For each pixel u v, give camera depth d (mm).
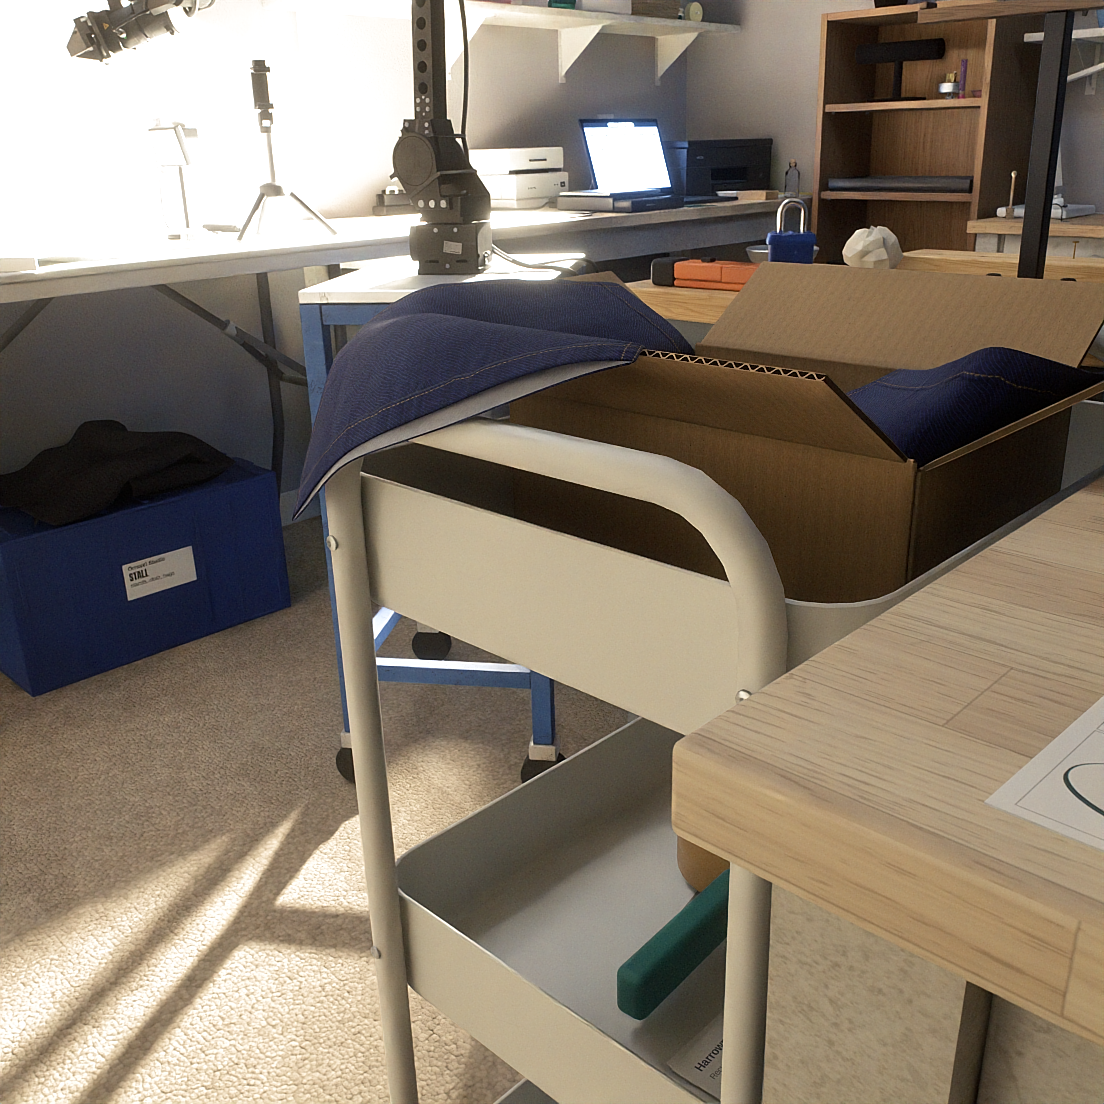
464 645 2081
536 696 1528
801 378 423
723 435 551
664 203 2583
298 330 2679
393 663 1558
